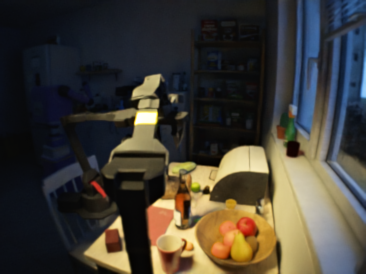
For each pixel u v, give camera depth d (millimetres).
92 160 1141
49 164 2102
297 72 1110
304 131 963
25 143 3408
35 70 2384
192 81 2149
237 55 2282
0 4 1953
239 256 555
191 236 734
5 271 1074
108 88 2886
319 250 359
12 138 3127
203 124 2258
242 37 2052
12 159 3066
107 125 2411
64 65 2587
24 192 2129
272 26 1477
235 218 764
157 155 358
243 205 931
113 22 2605
